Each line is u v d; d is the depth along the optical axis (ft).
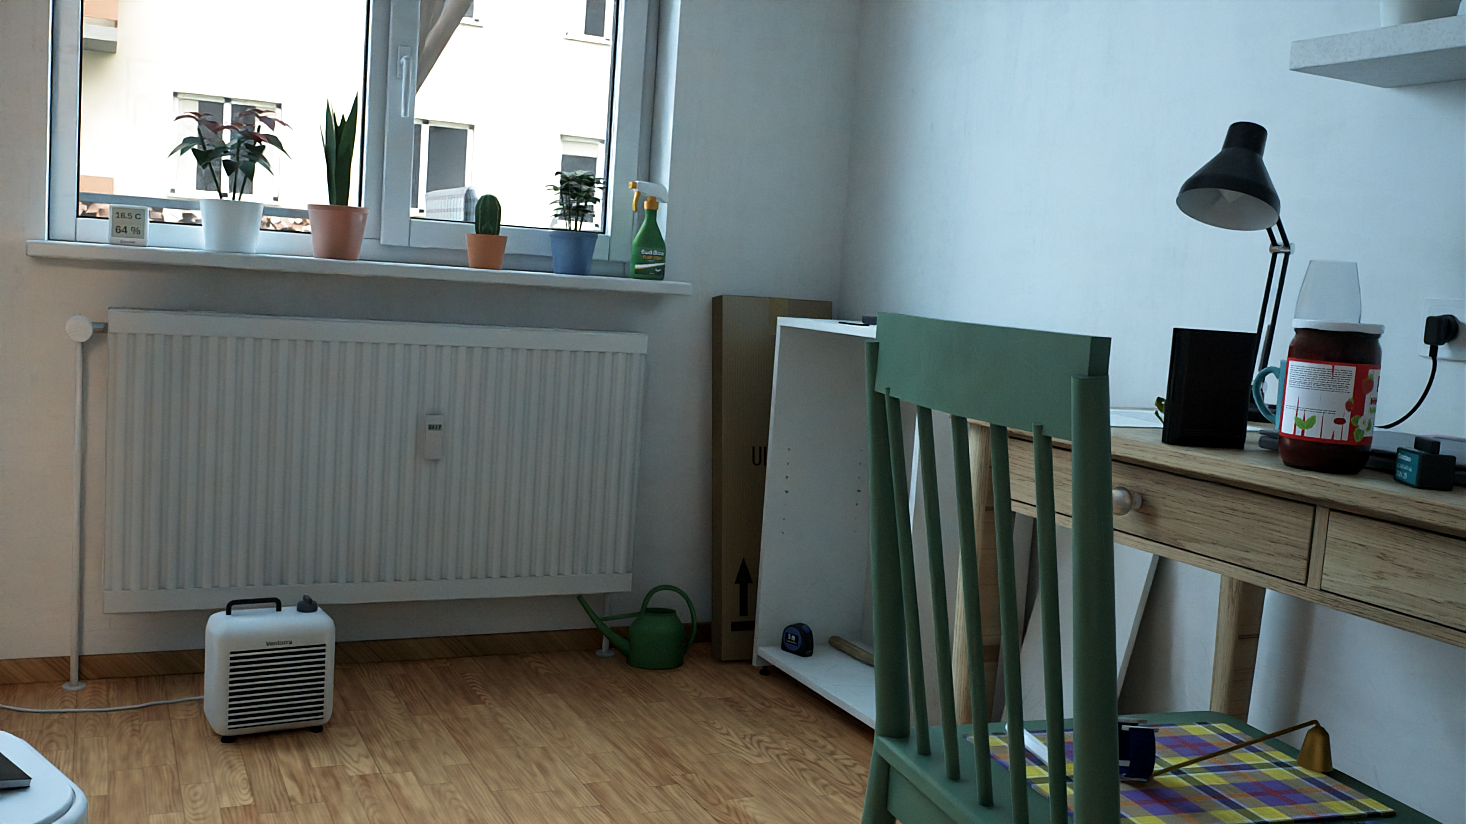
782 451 9.763
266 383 8.726
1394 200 6.211
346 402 8.963
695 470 10.526
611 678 9.595
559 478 9.684
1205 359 4.780
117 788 7.070
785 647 9.798
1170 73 7.539
